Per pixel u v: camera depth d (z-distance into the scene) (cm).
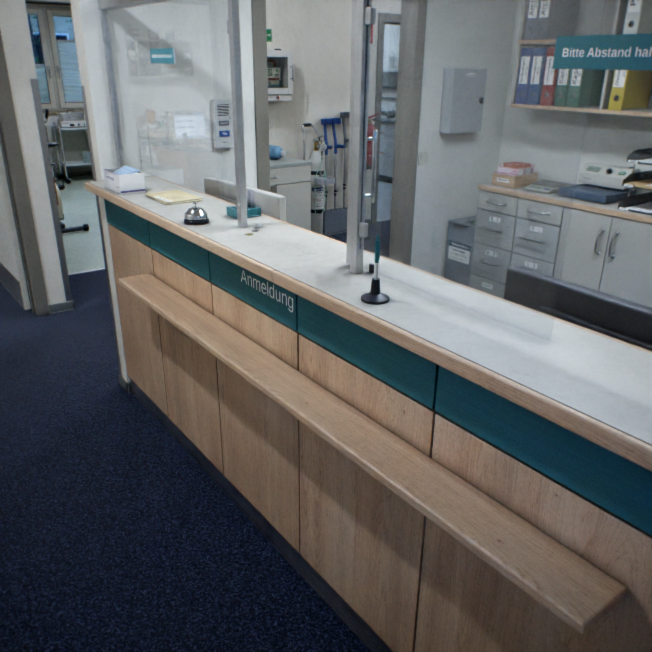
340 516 178.9
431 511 123.2
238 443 226.3
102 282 491.1
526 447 116.8
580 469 108.1
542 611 123.3
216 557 219.2
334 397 164.6
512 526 119.1
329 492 180.9
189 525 234.3
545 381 107.4
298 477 194.5
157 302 228.4
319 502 187.1
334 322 158.8
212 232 199.5
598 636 113.5
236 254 177.5
